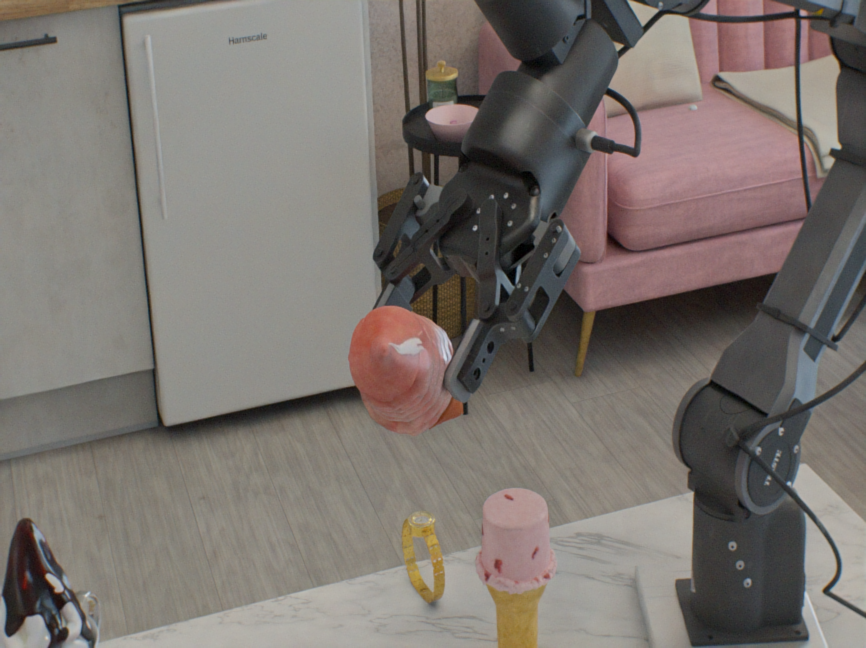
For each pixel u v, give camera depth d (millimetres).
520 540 1114
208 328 3503
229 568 3110
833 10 1070
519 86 935
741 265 3703
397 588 1284
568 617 1236
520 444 3477
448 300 3913
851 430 3450
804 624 1178
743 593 1163
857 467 3313
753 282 4163
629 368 3769
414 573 1290
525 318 889
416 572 1291
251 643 1229
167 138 3342
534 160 921
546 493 3291
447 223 944
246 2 3312
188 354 3506
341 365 3639
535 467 3387
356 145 3488
